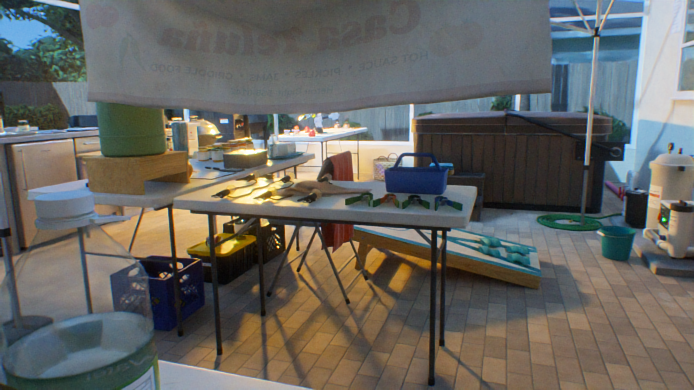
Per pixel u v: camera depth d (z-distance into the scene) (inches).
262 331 94.41
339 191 80.24
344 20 66.60
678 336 89.82
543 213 186.95
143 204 80.42
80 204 19.32
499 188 194.15
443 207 69.51
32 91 523.24
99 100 78.93
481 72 57.71
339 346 88.16
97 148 173.52
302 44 70.07
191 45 73.82
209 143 244.73
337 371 80.02
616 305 103.58
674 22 198.22
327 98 66.17
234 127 269.72
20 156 144.24
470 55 57.93
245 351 86.93
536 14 54.79
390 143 290.60
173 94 72.81
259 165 118.32
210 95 71.58
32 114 485.17
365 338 90.97
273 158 129.16
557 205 188.75
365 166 297.09
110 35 74.42
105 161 83.62
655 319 96.80
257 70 71.18
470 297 108.98
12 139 142.66
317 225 104.57
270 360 83.77
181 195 85.68
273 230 136.73
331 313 101.92
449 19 59.25
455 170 198.47
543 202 189.74
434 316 73.43
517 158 189.87
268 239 134.32
